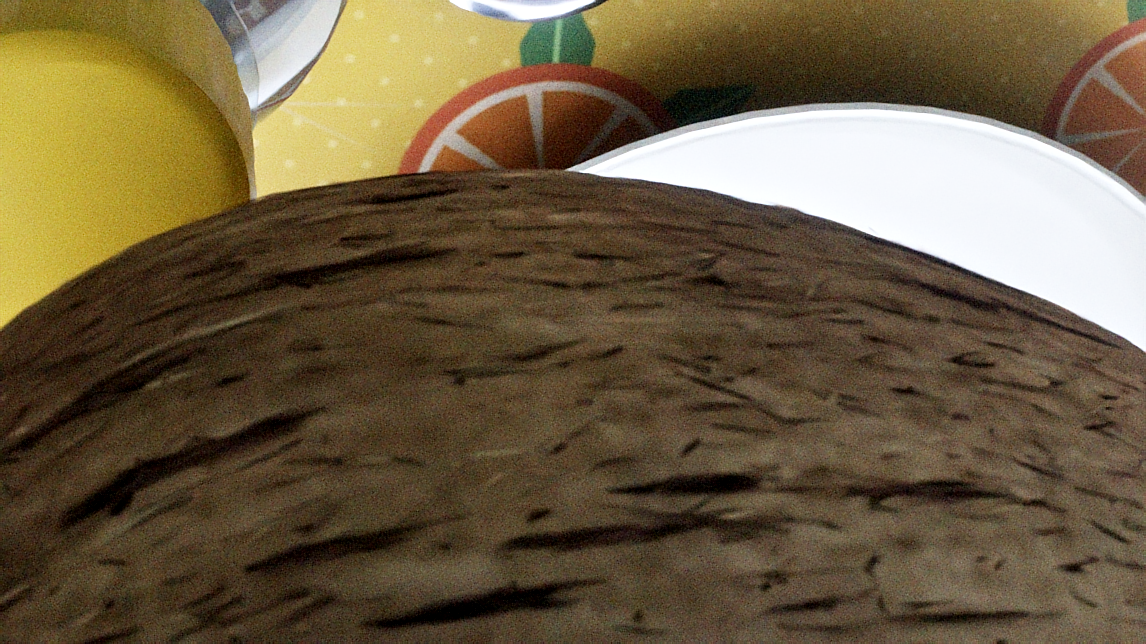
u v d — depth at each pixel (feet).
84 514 0.286
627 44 1.106
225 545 0.272
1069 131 1.207
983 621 0.281
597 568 0.268
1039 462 0.314
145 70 0.454
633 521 0.274
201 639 0.263
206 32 0.487
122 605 0.270
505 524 0.272
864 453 0.296
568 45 1.099
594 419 0.287
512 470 0.278
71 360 0.319
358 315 0.307
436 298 0.309
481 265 0.321
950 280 0.369
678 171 1.096
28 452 0.302
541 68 1.104
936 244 1.209
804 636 0.268
